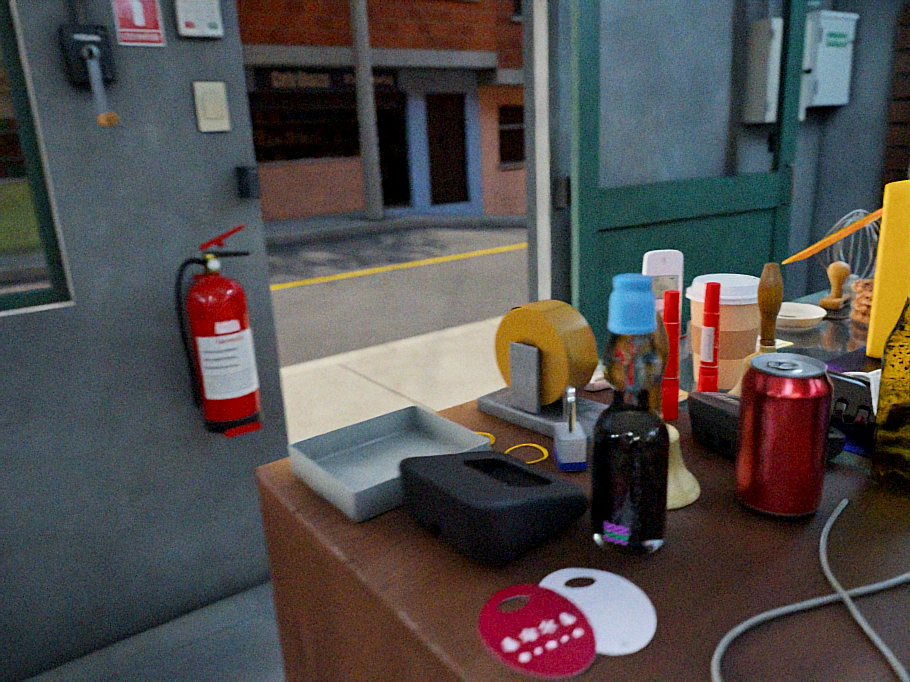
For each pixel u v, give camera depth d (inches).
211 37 67.66
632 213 98.10
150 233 67.93
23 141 62.52
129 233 66.85
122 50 63.53
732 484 24.31
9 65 60.86
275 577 28.20
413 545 21.66
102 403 68.42
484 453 24.35
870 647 16.54
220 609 78.44
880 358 35.47
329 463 27.15
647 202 98.90
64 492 68.00
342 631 22.95
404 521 23.05
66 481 67.91
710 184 103.67
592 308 98.57
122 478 70.92
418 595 19.28
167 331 70.66
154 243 68.32
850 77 127.15
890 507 22.38
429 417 29.09
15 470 65.17
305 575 24.97
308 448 27.10
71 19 60.83
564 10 91.94
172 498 74.32
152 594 75.10
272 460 80.22
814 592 18.56
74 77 60.12
